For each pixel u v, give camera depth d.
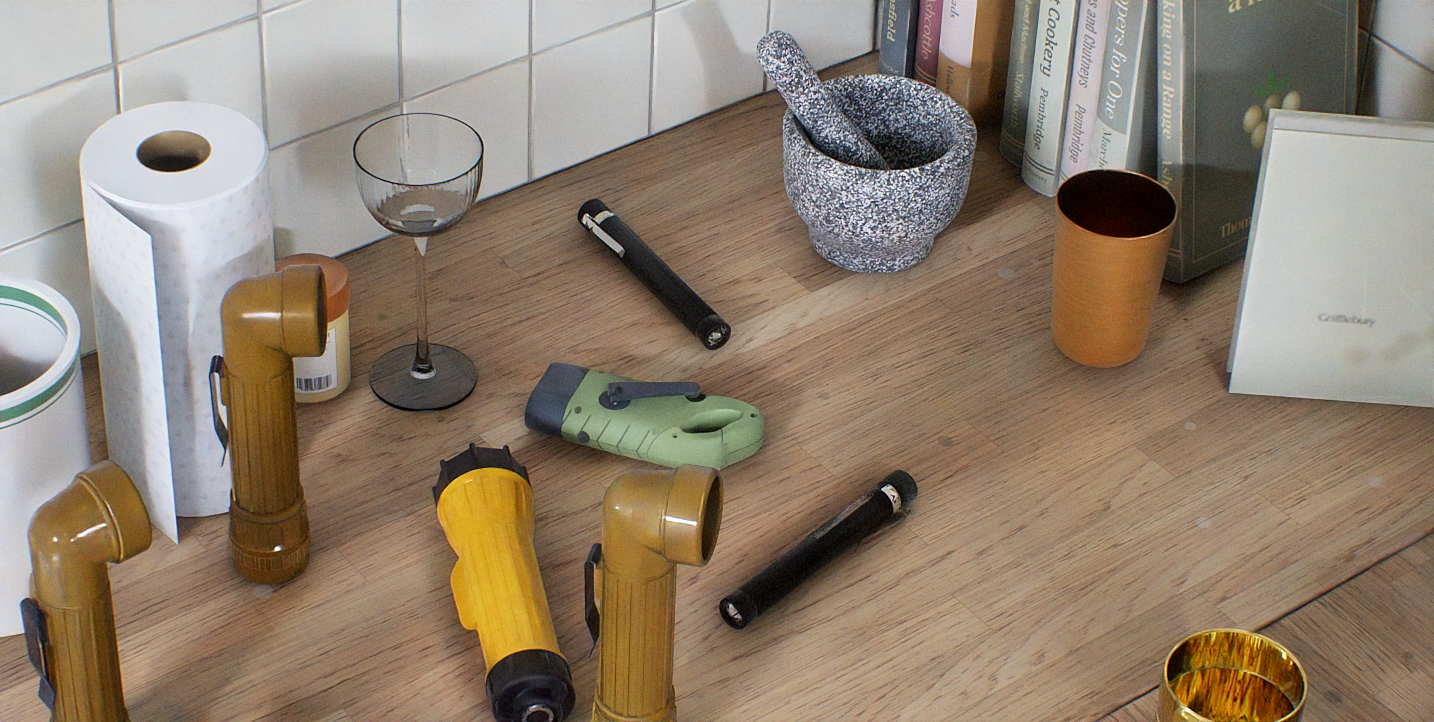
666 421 1.899
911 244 2.052
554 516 1.869
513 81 2.084
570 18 2.086
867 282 2.070
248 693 1.738
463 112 2.070
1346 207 1.894
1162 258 1.949
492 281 2.055
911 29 2.229
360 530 1.852
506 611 1.733
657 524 1.573
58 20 1.822
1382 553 1.869
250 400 1.730
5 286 1.755
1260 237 1.912
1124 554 1.860
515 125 2.107
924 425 1.951
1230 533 1.879
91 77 1.860
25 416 1.679
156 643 1.767
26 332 1.771
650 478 1.583
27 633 1.586
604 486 1.893
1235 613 1.821
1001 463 1.924
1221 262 2.094
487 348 1.998
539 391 1.918
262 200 1.760
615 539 1.590
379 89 2.012
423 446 1.917
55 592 1.561
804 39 2.242
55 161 1.876
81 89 1.860
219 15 1.897
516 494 1.807
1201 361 2.015
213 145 1.763
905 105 2.099
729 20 2.183
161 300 1.754
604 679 1.656
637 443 1.895
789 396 1.970
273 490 1.771
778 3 2.205
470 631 1.786
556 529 1.860
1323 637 1.807
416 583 1.817
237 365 1.717
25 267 1.904
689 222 2.117
